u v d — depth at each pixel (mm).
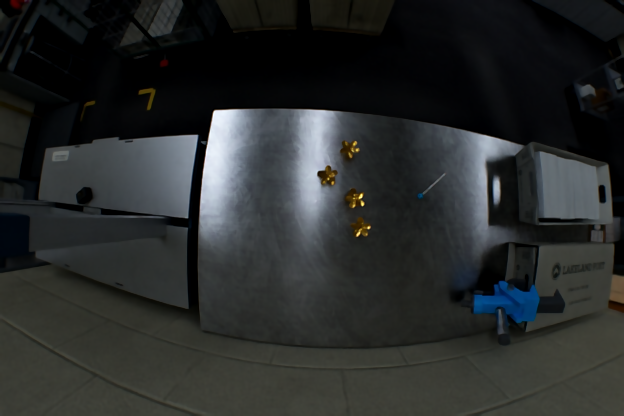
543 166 491
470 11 1552
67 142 1335
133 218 433
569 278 441
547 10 1619
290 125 602
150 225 501
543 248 448
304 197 587
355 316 564
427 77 1466
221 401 309
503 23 1554
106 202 581
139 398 252
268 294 567
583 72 1544
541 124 1460
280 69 1458
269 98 1439
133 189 585
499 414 243
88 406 192
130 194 584
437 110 1444
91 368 269
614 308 756
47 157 593
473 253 578
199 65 1464
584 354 315
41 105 1344
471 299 533
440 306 566
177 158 593
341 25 1265
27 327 282
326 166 562
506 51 1518
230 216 582
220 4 1029
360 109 1436
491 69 1491
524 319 403
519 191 584
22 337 249
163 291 563
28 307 346
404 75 1463
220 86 1447
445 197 590
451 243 580
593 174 492
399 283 572
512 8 1587
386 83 1455
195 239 625
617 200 896
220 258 573
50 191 582
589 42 1604
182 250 573
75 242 265
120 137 1418
